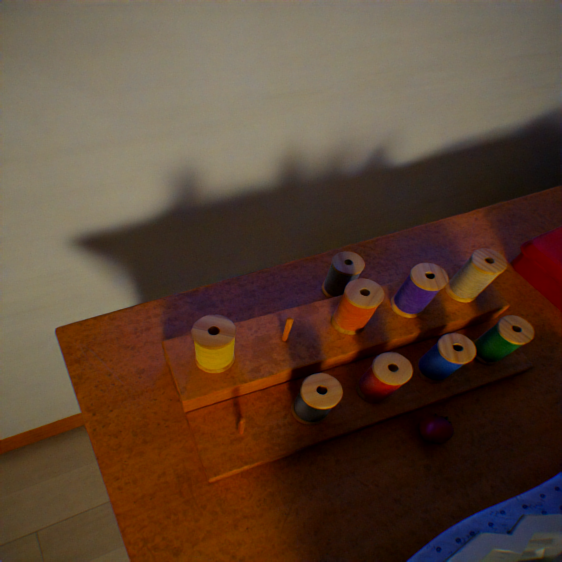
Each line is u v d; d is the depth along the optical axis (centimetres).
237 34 38.8
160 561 29.2
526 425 37.3
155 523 30.4
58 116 38.7
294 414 33.8
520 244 49.3
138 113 41.5
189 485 32.0
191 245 62.3
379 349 36.9
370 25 43.5
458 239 48.7
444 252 47.4
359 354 36.1
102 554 89.1
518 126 70.1
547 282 44.1
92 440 33.0
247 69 42.2
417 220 84.1
